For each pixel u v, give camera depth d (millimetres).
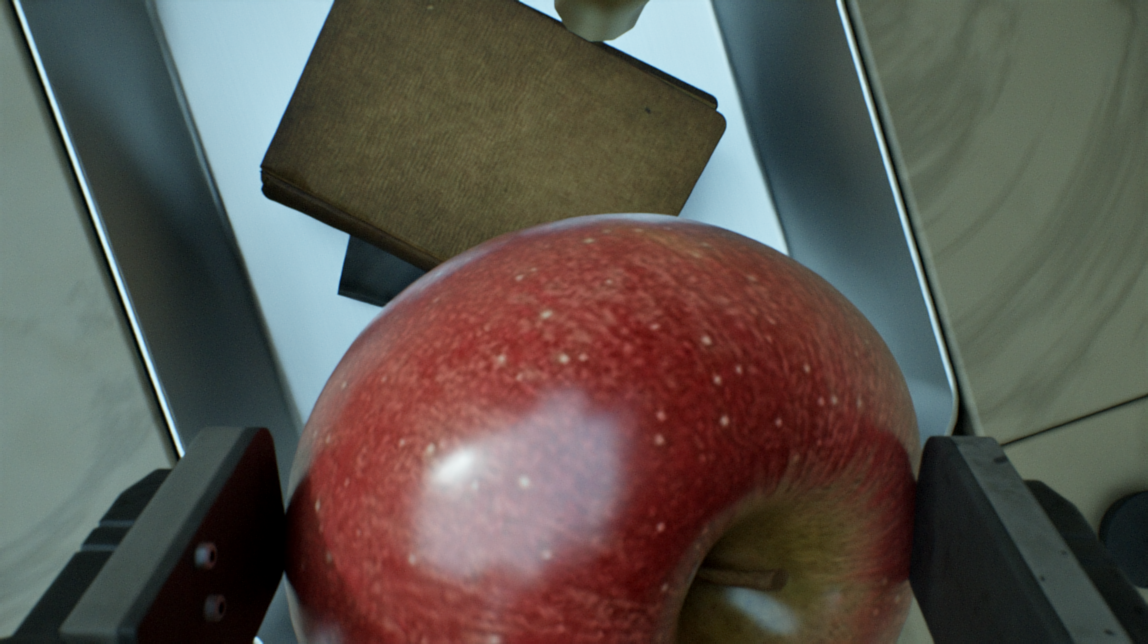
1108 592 96
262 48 595
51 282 412
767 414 101
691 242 114
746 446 100
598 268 108
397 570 99
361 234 526
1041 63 443
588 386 97
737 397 100
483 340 103
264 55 595
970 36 440
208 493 103
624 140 510
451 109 506
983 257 446
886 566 120
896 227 451
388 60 500
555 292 105
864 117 446
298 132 508
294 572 115
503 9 494
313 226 603
